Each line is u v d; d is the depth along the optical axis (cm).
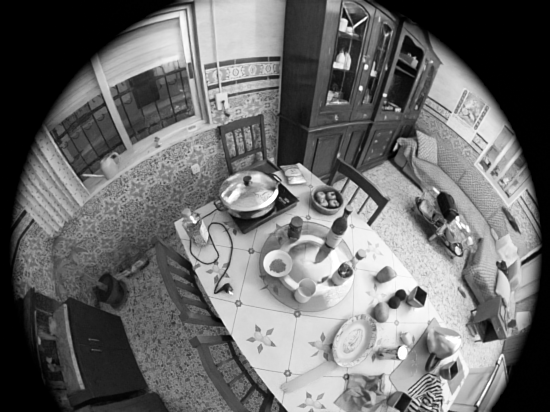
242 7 42.0
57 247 67.2
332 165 190.6
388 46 70.8
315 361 66.4
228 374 122.3
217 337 69.4
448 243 163.8
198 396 110.5
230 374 122.4
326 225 97.3
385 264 87.7
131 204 119.9
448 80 110.9
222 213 98.8
